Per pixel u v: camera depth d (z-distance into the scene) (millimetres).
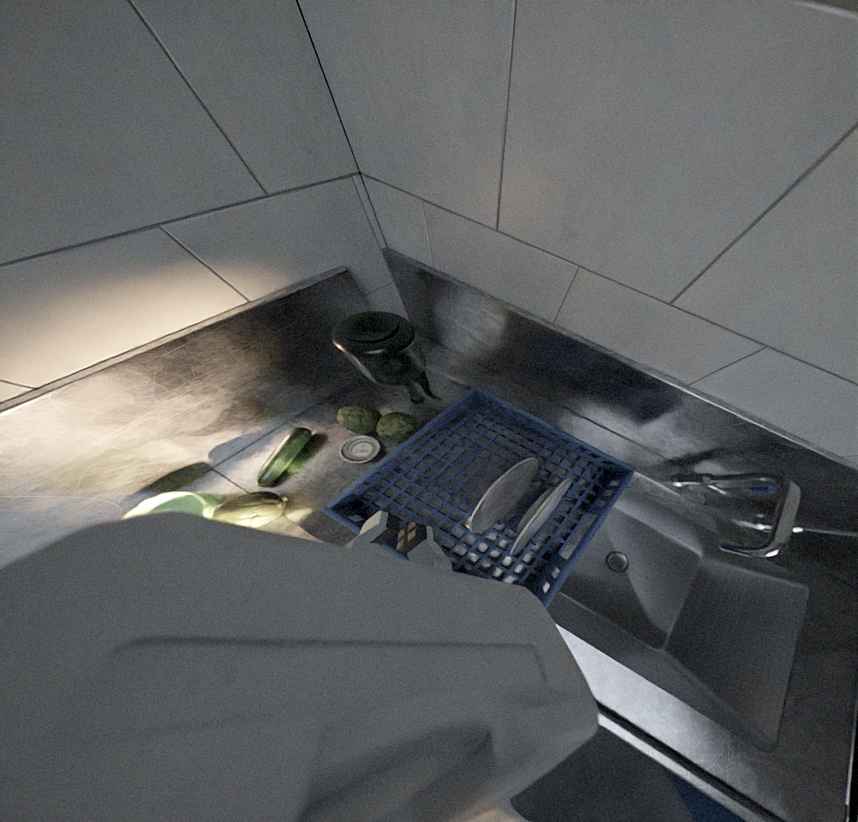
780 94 166
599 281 339
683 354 373
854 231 199
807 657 513
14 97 189
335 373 609
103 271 273
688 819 974
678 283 294
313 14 247
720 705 536
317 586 75
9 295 243
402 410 654
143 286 301
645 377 431
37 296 255
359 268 482
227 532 72
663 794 995
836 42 145
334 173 356
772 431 397
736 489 523
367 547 110
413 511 535
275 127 289
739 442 456
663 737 436
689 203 232
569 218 291
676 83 182
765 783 425
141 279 296
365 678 64
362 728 51
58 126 207
